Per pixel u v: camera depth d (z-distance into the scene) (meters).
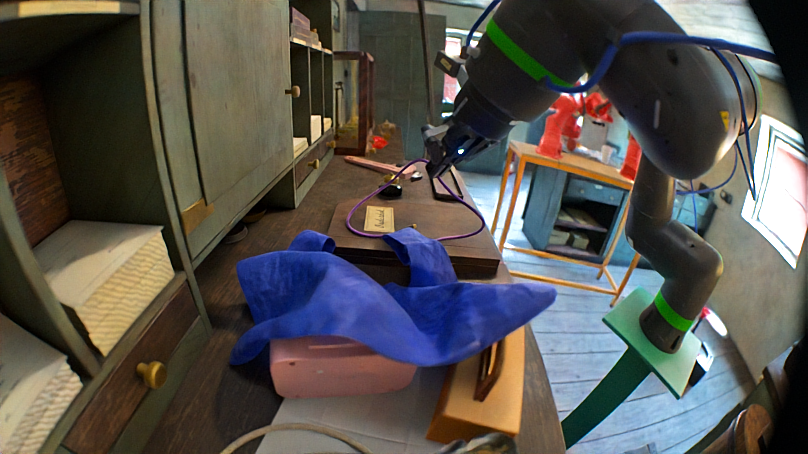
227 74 0.303
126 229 0.257
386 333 0.227
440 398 0.253
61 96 0.211
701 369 0.684
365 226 0.519
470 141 0.320
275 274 0.351
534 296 0.200
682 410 0.657
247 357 0.290
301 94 0.654
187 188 0.278
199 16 0.225
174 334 0.275
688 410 0.629
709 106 0.056
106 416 0.175
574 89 0.155
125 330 0.214
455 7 3.022
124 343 0.205
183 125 0.254
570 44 0.147
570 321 1.482
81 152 0.242
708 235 1.300
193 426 0.243
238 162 0.367
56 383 0.137
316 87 0.768
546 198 2.021
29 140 0.213
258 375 0.302
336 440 0.238
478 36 3.380
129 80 0.194
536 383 0.264
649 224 0.401
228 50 0.292
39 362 0.142
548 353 1.311
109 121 0.217
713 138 0.061
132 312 0.223
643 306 0.477
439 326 0.278
